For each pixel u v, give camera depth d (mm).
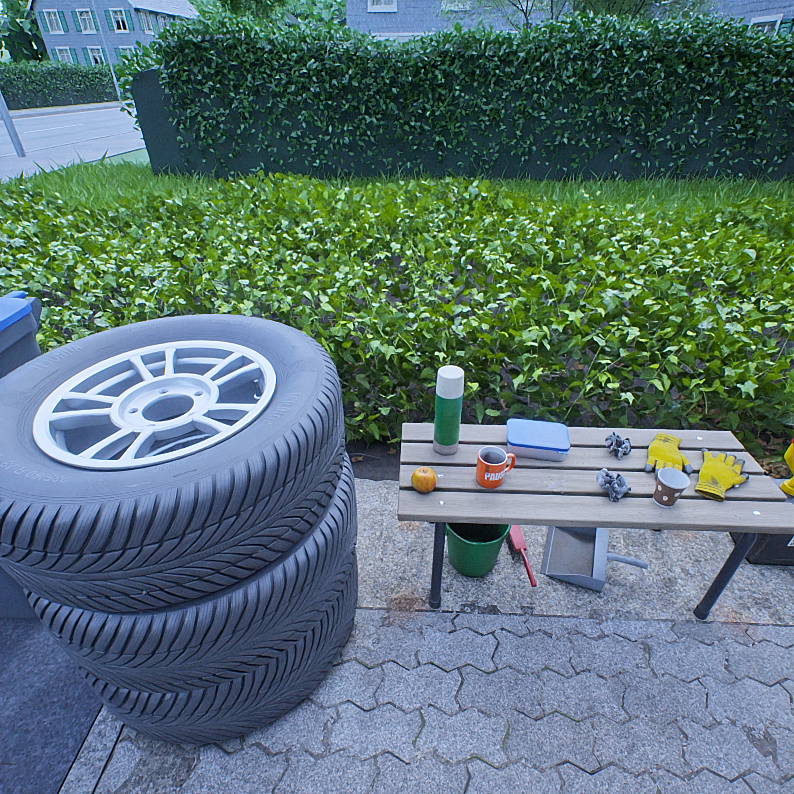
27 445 903
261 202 4615
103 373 1154
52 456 879
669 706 1277
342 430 1107
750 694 1302
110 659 927
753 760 1178
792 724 1241
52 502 749
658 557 1673
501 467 1290
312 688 1288
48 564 780
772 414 2141
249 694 1105
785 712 1265
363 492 1938
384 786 1136
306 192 4308
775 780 1145
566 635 1442
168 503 762
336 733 1227
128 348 1222
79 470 855
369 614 1499
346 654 1396
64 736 1224
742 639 1428
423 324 2230
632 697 1293
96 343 1192
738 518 1244
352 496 1205
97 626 890
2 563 844
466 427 1569
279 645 1051
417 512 1264
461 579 1603
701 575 1614
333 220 3804
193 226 4045
